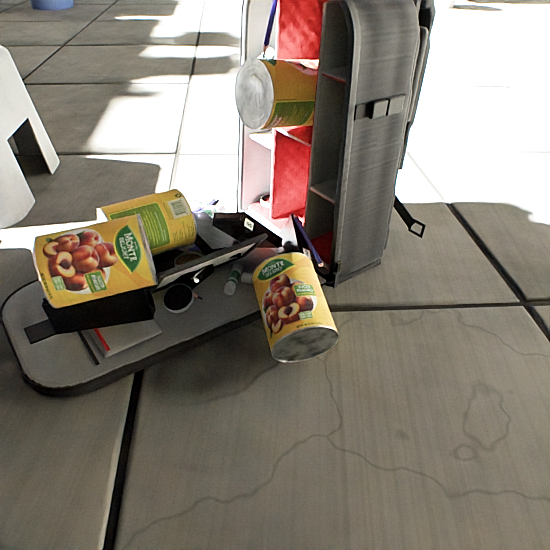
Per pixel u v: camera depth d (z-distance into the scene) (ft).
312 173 1.955
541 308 2.018
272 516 1.289
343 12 1.626
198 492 1.338
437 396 1.628
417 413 1.570
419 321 1.928
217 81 4.560
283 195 2.283
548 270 2.238
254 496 1.332
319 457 1.433
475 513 1.305
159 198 1.884
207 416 1.538
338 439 1.483
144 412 1.545
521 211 2.684
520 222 2.586
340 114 1.869
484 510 1.312
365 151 1.764
